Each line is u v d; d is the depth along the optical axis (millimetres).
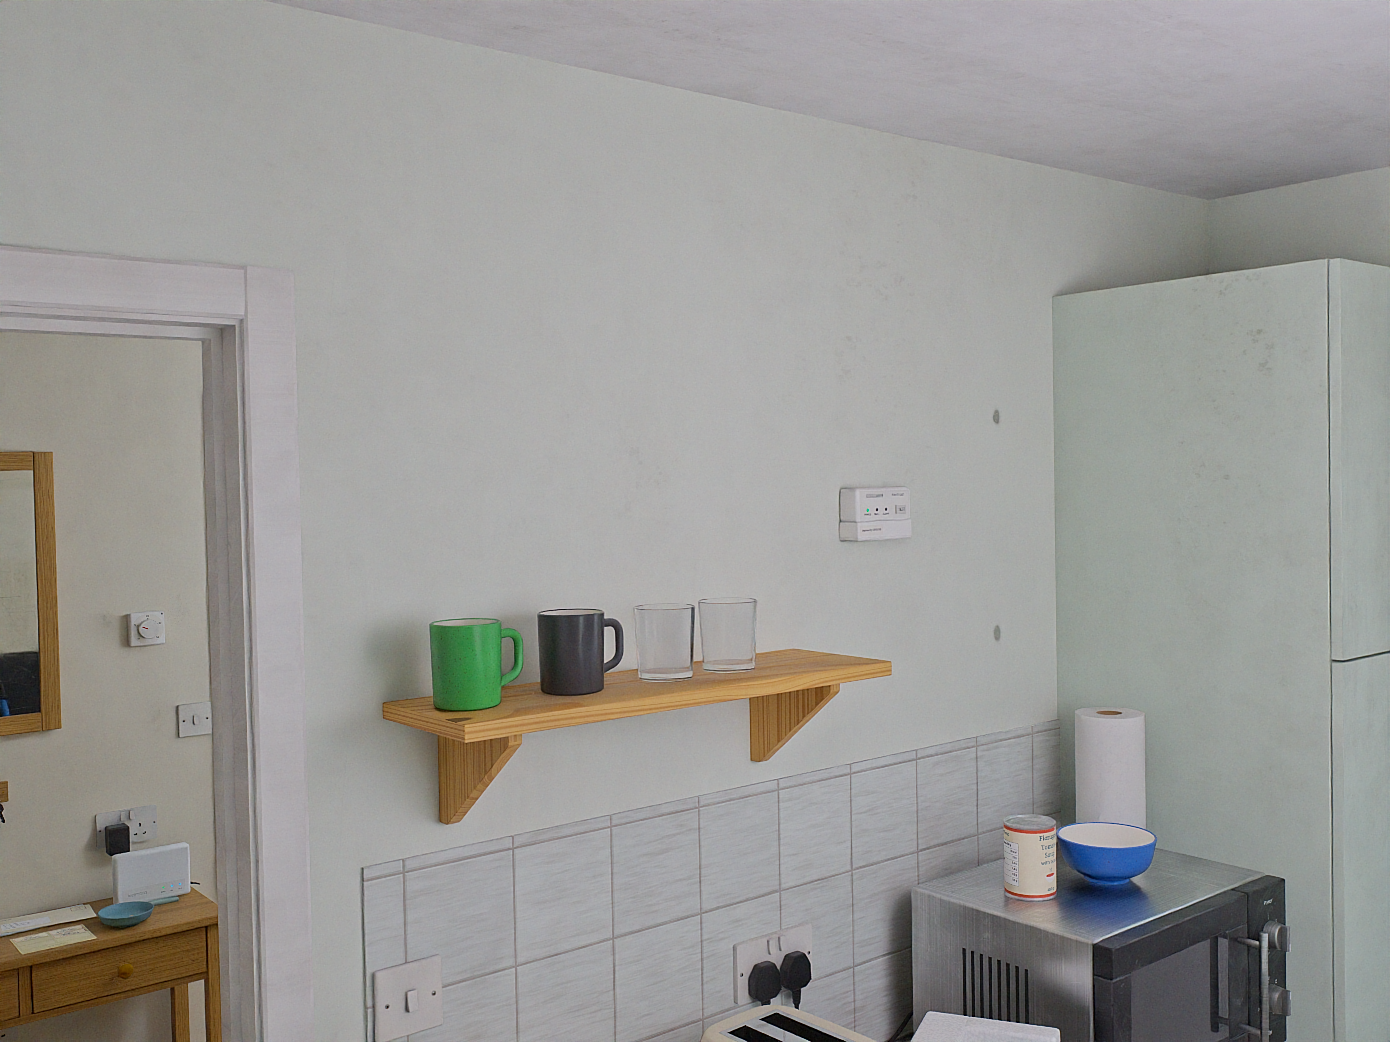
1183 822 2203
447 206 1621
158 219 1409
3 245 1316
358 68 1548
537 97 1700
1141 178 2478
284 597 1483
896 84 1845
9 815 3229
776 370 1961
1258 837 2101
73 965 3020
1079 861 2020
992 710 2278
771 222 1952
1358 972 2029
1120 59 1751
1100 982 1779
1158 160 2335
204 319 1439
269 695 1474
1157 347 2212
